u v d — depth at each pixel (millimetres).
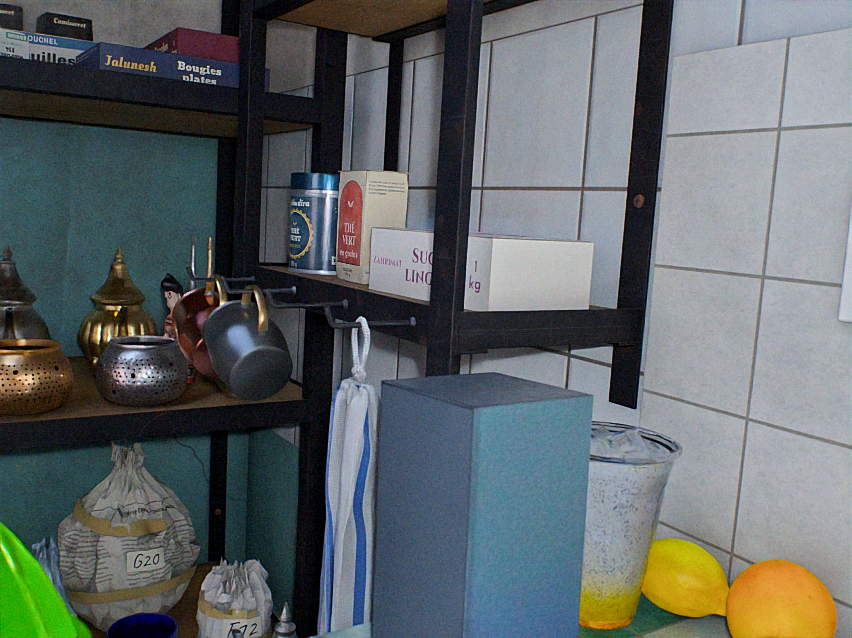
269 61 1319
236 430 1422
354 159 1076
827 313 513
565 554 457
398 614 467
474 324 562
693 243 600
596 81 698
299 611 1088
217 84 952
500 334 575
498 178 816
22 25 1065
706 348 593
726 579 582
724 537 583
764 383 553
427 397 439
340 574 553
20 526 1250
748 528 565
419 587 449
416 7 815
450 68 546
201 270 1349
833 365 511
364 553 566
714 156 583
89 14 1202
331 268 858
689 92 600
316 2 818
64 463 1273
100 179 1244
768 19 557
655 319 633
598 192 699
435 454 434
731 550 578
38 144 1190
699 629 547
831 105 508
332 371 1053
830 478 514
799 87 526
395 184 762
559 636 461
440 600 433
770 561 507
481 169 840
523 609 442
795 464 534
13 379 972
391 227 767
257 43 892
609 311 631
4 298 1046
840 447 508
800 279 529
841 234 504
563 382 741
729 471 578
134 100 878
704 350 594
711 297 588
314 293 744
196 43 1070
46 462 1258
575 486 456
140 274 1296
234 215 1366
